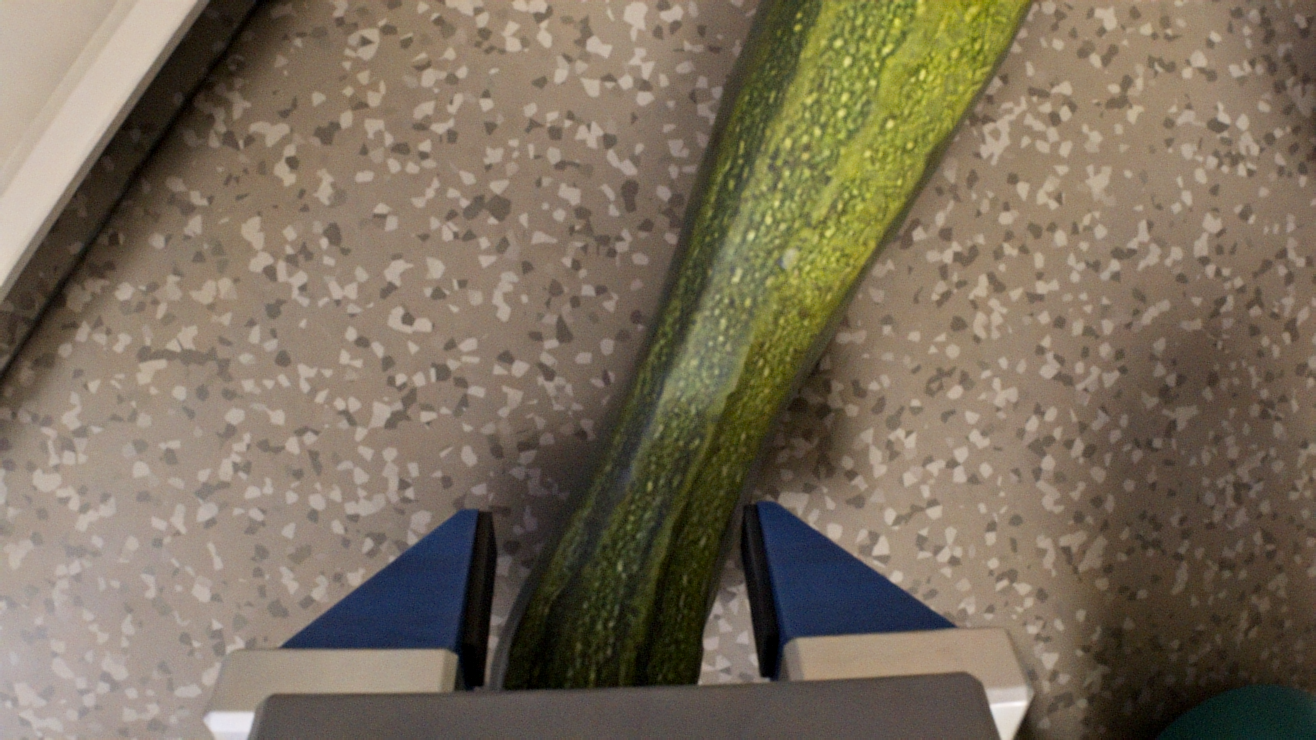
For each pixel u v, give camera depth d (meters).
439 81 0.163
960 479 0.175
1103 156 0.175
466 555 0.140
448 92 0.163
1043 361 0.176
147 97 0.158
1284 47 0.177
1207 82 0.176
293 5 0.160
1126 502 0.179
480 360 0.166
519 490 0.168
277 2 0.159
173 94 0.159
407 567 0.137
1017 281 0.174
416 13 0.162
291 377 0.163
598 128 0.166
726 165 0.142
